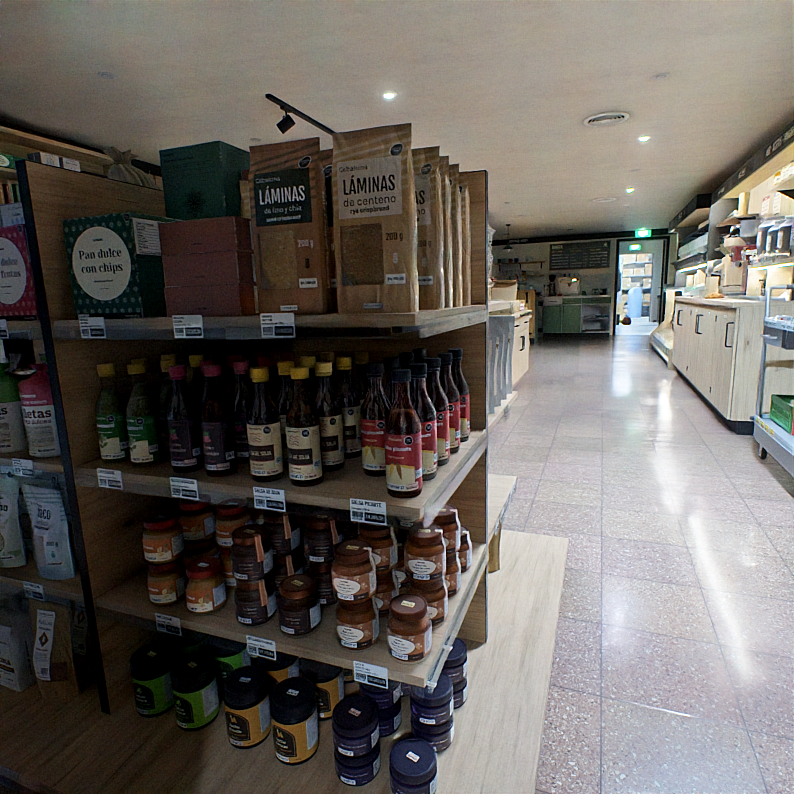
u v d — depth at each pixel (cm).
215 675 114.9
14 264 106.9
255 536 98.2
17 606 137.1
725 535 215.5
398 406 100.6
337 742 97.5
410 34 253.8
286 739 101.4
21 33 241.1
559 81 316.5
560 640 154.0
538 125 398.7
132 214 94.6
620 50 278.1
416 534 97.1
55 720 116.1
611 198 722.7
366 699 102.8
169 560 107.6
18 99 316.8
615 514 239.1
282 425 100.0
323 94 324.6
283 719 101.2
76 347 106.4
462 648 116.7
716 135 440.6
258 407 92.1
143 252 97.2
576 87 326.7
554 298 1216.5
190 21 235.6
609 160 513.8
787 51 285.9
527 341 619.3
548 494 265.3
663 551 204.1
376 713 99.2
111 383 114.3
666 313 891.5
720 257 607.4
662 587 179.6
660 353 742.4
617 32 258.5
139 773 102.3
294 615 95.9
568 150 472.3
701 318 467.4
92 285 100.6
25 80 290.8
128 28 239.8
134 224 95.1
